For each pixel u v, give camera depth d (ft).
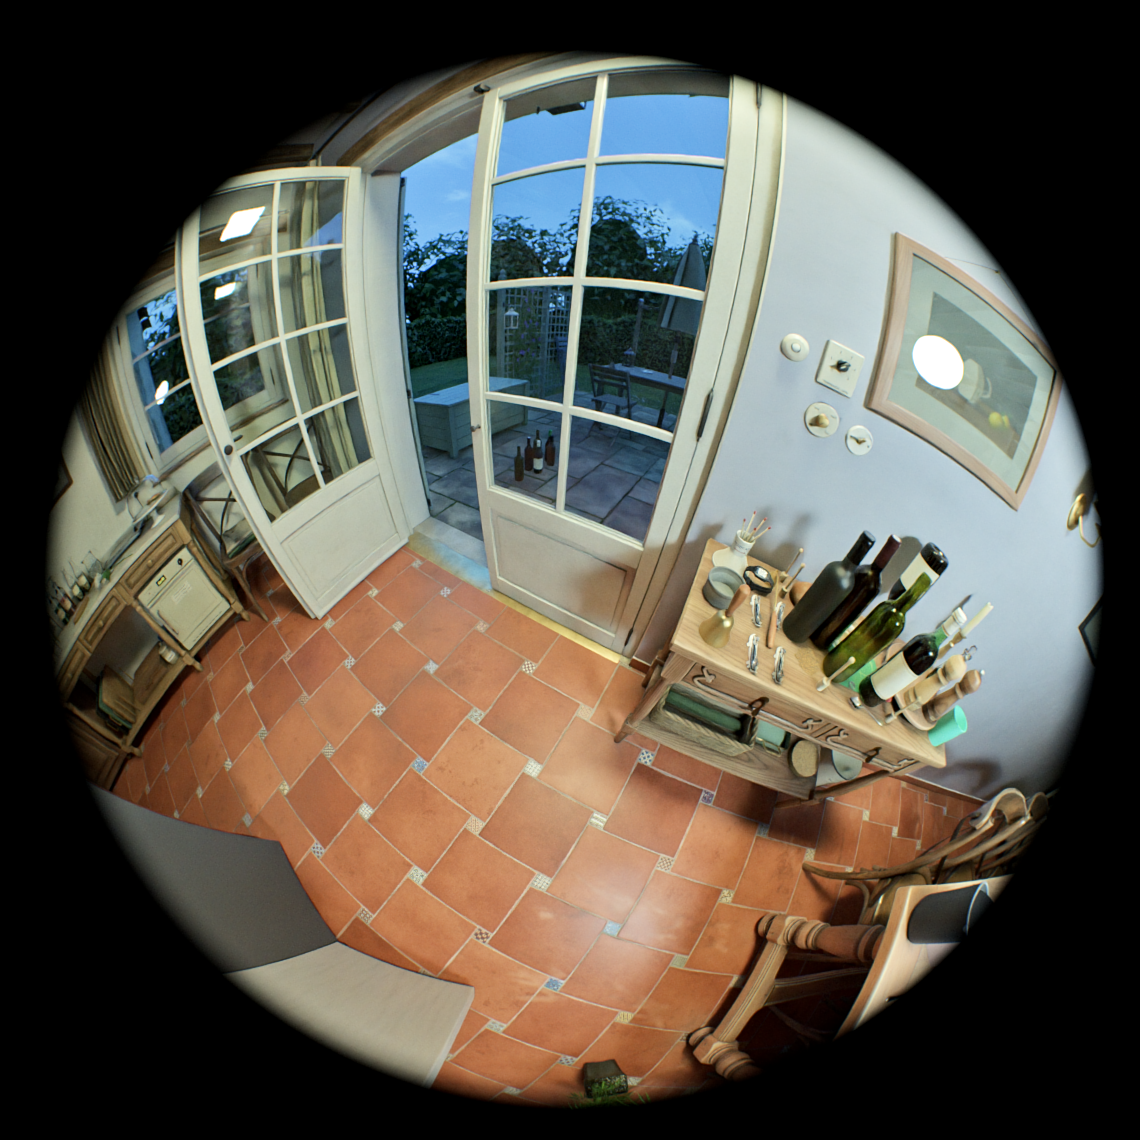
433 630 4.674
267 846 1.572
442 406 7.565
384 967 1.077
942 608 1.519
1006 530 0.780
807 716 1.685
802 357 1.326
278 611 4.413
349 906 1.655
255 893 0.835
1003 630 1.010
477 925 1.923
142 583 1.631
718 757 2.916
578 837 2.859
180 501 2.432
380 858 2.264
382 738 3.373
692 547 2.800
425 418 8.273
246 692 3.186
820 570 2.190
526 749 3.592
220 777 2.054
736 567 2.199
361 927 1.495
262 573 4.991
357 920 1.549
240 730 2.726
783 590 2.095
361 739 3.290
